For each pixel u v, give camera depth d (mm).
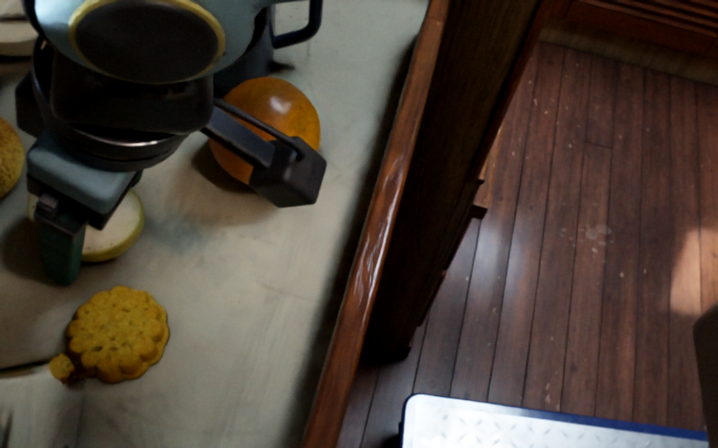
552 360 1343
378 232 416
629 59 1778
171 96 238
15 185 450
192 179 465
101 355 384
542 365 1336
